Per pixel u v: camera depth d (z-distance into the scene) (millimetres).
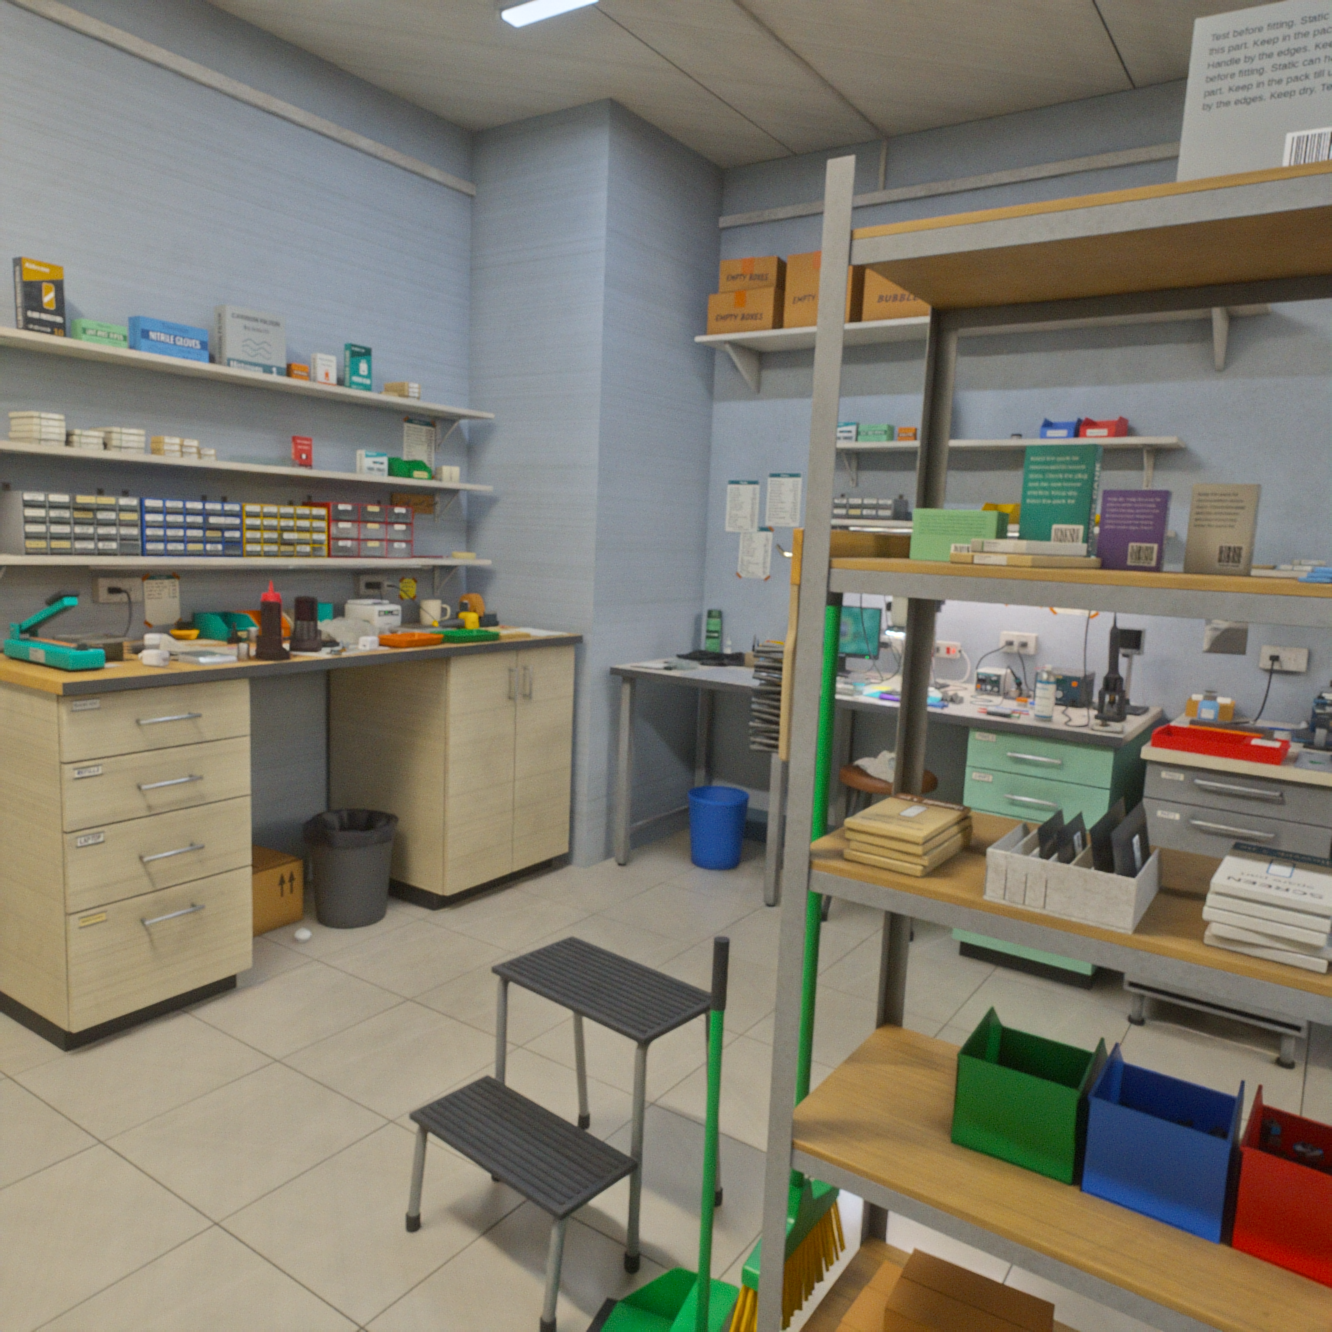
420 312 3725
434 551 3909
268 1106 2215
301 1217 1871
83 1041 2433
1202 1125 1385
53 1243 1784
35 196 2648
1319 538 3073
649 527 3942
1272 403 3111
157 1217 1857
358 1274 1737
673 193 3829
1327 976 992
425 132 3655
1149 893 1160
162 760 2451
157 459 2782
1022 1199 1228
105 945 2388
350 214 3434
